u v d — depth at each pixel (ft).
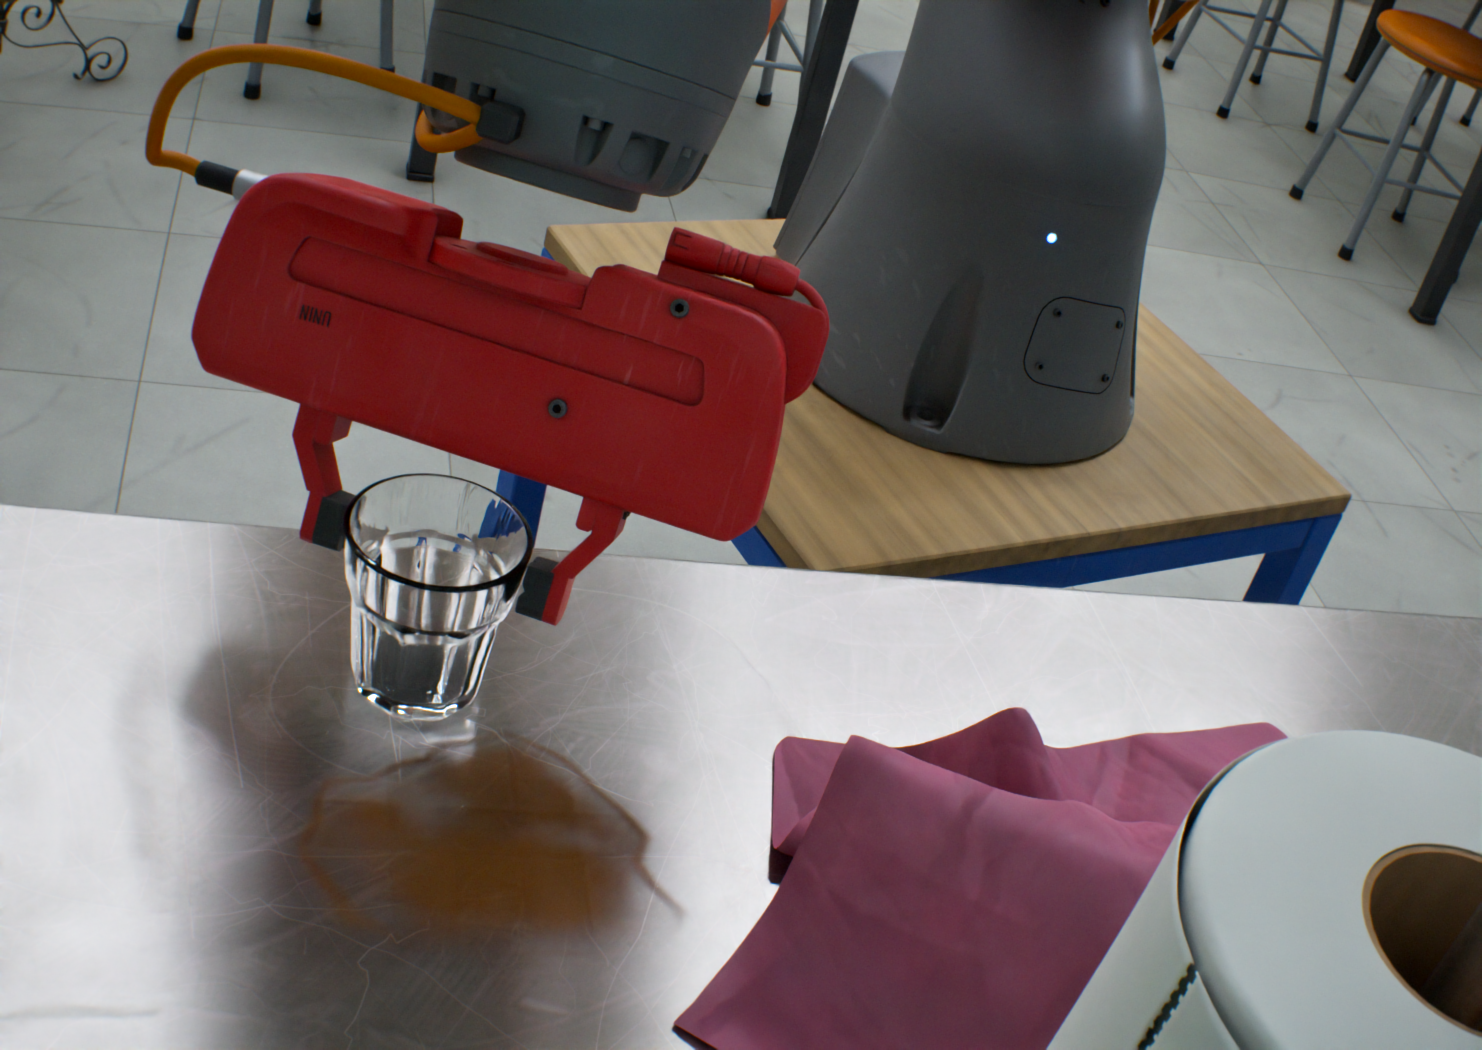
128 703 1.900
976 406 3.388
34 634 1.946
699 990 1.777
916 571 3.132
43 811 1.741
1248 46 13.055
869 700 2.220
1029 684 2.323
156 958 1.634
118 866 1.712
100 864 1.707
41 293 7.518
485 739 2.000
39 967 1.584
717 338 1.855
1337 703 2.453
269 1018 1.614
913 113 3.321
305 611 2.099
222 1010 1.606
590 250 3.753
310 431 1.928
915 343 3.380
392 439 7.264
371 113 9.753
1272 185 12.349
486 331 1.881
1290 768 0.986
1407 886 0.971
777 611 2.323
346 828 1.838
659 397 1.870
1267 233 11.543
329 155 9.216
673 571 2.339
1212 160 12.438
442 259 1.843
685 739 2.082
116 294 7.653
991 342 3.351
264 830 1.805
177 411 7.059
